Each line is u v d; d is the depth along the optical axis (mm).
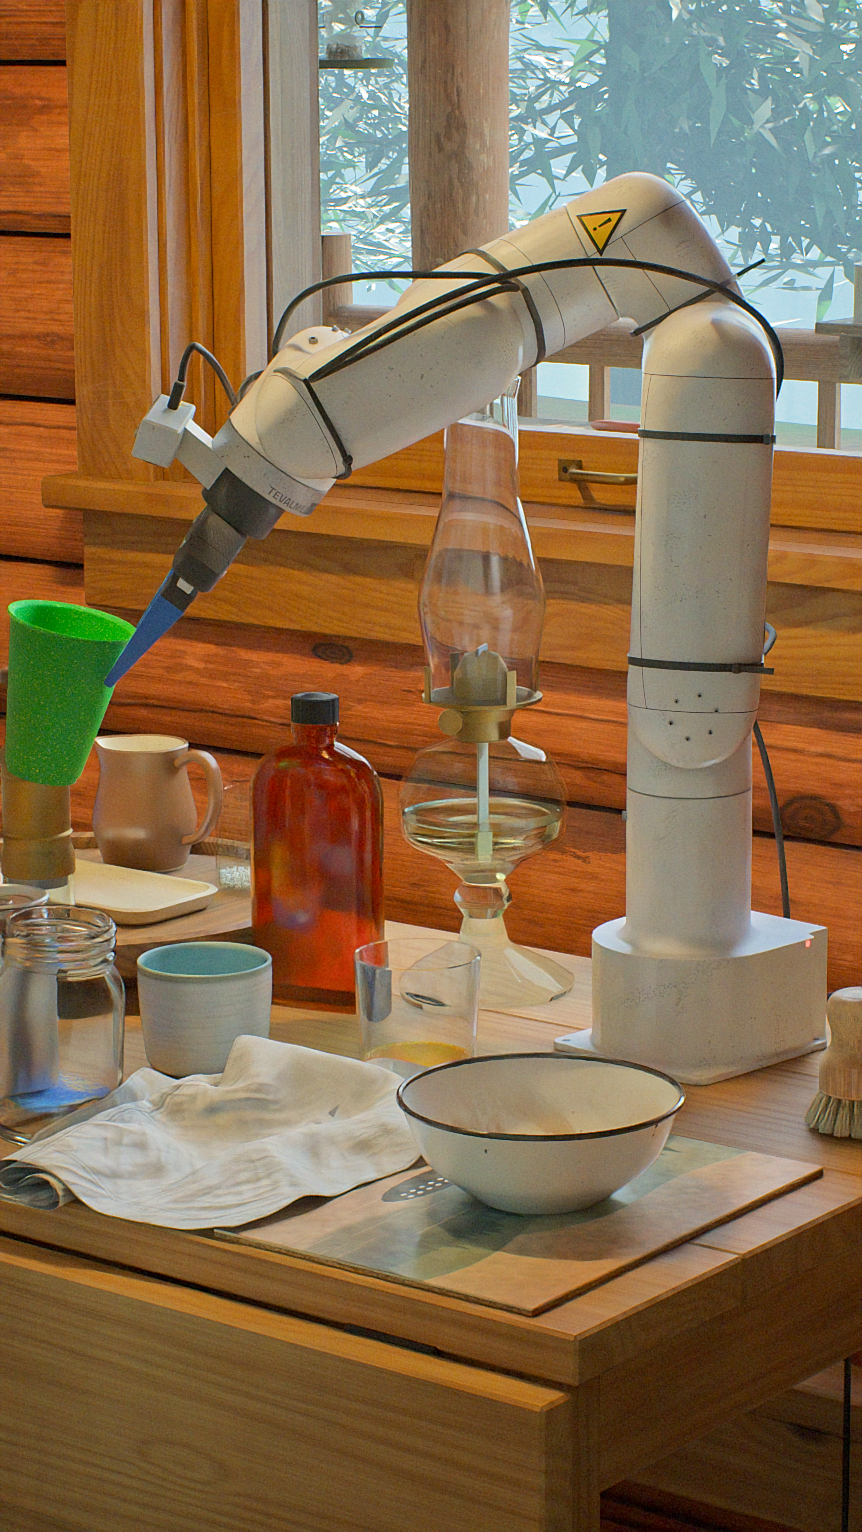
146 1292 2011
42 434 3361
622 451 3010
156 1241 2032
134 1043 2390
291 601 3168
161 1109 2188
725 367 2149
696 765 2214
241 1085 2188
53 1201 2064
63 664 2313
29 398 3409
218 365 2330
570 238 2234
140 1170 2099
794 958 2336
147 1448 2022
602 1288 1928
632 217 2228
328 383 2210
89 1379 2042
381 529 3051
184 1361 1993
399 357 2203
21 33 3294
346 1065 2208
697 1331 2079
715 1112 2232
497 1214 2031
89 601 3317
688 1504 3100
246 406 2283
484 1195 2017
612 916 3039
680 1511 3121
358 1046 2379
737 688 2189
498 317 2210
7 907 2223
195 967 2359
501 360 2213
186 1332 1988
